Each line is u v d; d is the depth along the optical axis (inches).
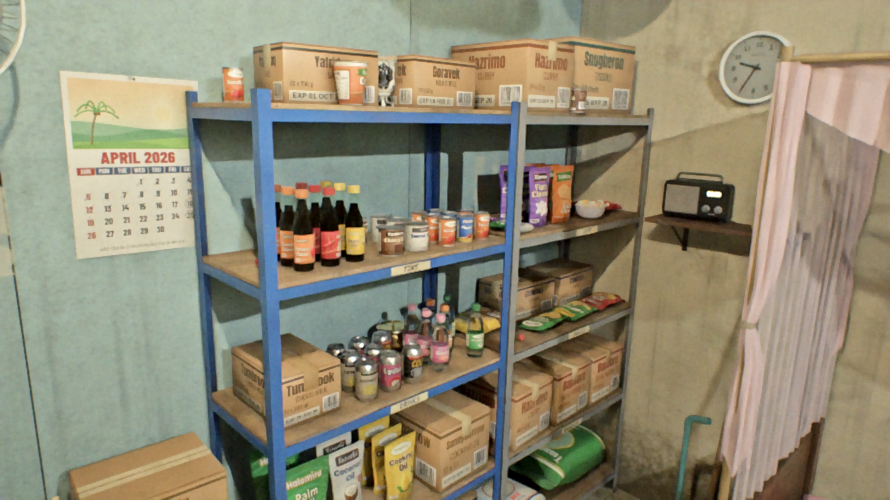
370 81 63.76
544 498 97.60
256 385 63.89
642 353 107.85
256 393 64.18
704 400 100.61
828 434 87.57
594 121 86.99
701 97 94.05
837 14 79.71
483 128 94.62
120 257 60.46
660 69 98.19
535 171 85.76
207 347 66.86
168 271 64.08
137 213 60.70
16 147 52.84
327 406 64.73
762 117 88.08
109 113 57.34
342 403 67.40
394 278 87.04
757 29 86.94
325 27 72.04
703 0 91.81
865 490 85.11
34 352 56.62
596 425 117.38
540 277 99.98
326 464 68.00
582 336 110.51
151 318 63.70
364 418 65.65
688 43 94.35
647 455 110.02
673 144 98.36
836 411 86.39
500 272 104.18
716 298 96.74
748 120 89.53
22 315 55.41
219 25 63.25
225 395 68.66
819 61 50.53
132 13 57.34
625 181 105.56
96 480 56.65
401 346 82.06
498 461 85.24
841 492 87.39
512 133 74.61
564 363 98.15
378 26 77.35
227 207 67.42
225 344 70.22
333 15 72.51
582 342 107.52
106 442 62.71
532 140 103.87
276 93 59.33
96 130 56.83
